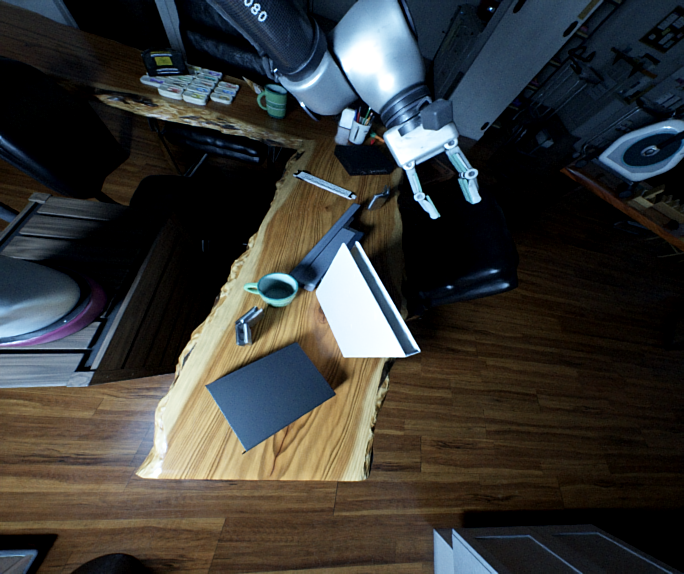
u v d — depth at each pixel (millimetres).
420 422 1253
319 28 225
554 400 1532
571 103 4584
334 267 439
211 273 892
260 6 185
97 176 812
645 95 3297
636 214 1538
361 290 359
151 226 532
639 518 1307
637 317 2196
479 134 3098
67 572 756
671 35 3781
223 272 1372
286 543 912
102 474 875
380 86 262
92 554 784
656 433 1615
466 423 1313
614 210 3241
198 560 836
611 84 3922
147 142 1693
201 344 517
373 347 387
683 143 1338
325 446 486
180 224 600
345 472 474
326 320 619
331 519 978
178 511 880
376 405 551
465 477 1182
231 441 451
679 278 2778
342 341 551
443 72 3168
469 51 2571
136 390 1016
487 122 2948
